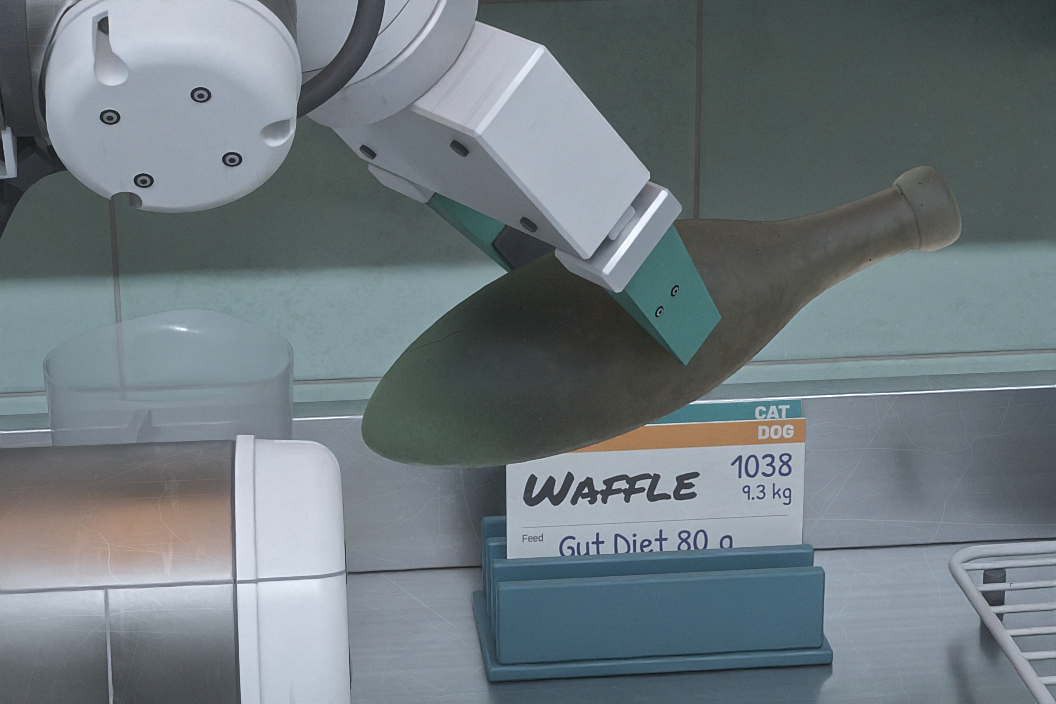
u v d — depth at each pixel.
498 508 1.367
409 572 1.372
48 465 0.492
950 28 1.327
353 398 1.362
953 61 1.333
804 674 1.260
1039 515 1.402
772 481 1.280
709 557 1.273
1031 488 1.395
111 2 0.624
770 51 1.321
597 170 0.783
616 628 1.252
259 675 0.473
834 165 1.346
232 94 0.626
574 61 1.312
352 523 1.361
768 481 1.279
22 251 1.316
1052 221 1.369
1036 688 1.179
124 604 0.472
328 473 0.495
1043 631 1.235
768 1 1.312
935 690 1.243
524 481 1.266
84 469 0.490
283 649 0.474
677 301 0.841
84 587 0.472
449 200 0.882
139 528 0.478
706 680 1.254
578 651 1.254
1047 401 1.379
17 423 1.332
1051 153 1.356
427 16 0.761
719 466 1.274
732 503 1.282
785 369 1.382
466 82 0.763
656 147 1.332
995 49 1.333
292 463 0.494
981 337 1.388
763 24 1.316
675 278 0.834
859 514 1.390
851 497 1.386
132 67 0.617
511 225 0.818
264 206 1.321
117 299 1.330
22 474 0.489
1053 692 1.241
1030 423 1.382
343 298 1.343
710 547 1.289
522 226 0.809
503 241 0.901
